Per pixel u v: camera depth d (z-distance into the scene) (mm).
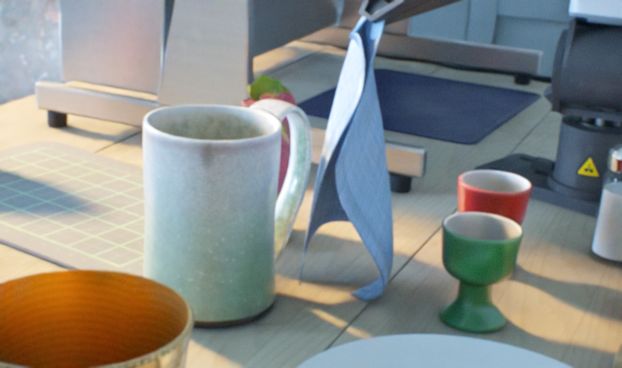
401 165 926
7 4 1640
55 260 759
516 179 790
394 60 1408
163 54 1007
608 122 919
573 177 914
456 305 704
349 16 1379
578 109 908
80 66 1044
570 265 806
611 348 686
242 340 668
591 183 907
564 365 622
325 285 749
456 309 702
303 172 738
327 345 668
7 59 1665
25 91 1683
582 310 735
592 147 899
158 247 673
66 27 1038
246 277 675
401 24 1355
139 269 750
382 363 619
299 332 682
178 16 972
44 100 1054
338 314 709
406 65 1385
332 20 1370
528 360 627
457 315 699
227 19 954
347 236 835
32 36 1657
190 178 646
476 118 1162
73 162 953
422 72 1353
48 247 777
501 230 710
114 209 853
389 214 703
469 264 677
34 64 1671
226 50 962
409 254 808
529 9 2541
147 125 661
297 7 1264
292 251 802
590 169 904
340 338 677
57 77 1680
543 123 1162
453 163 1018
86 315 462
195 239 658
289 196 744
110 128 1065
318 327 690
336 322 698
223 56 965
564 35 888
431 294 745
